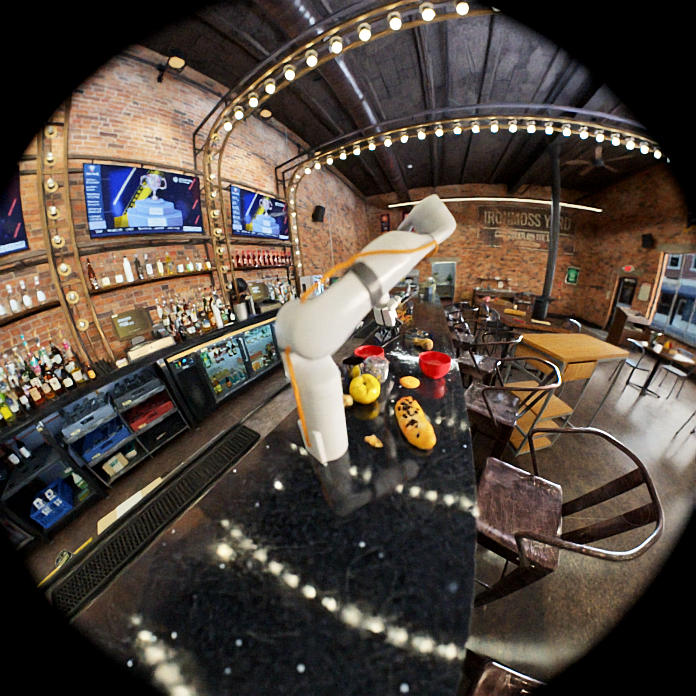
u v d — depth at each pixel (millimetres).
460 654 69
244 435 458
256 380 2875
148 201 1188
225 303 2450
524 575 273
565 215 3942
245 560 191
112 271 1240
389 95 1956
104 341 1154
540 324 1705
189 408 1913
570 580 341
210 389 2079
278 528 243
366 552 206
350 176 5418
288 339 241
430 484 294
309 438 355
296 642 101
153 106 787
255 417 537
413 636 100
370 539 223
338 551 210
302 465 363
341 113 2475
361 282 262
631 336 2293
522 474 501
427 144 3431
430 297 2846
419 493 282
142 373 1724
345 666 77
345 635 110
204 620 104
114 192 856
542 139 1963
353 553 206
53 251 630
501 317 2098
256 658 77
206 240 2112
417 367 716
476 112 1954
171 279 1855
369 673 69
